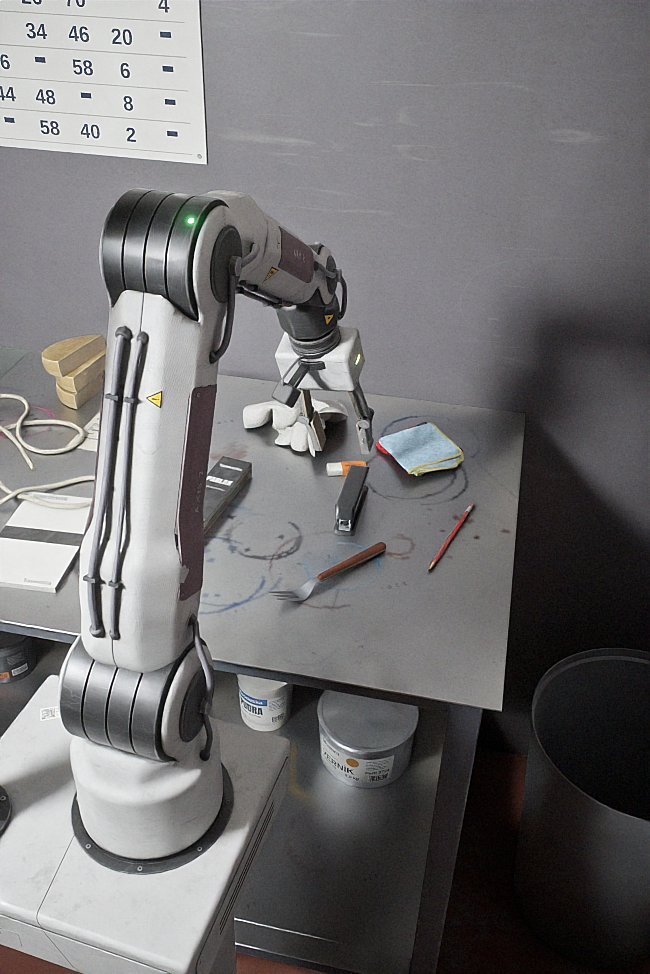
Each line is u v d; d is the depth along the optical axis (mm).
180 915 861
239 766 1002
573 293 1489
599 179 1384
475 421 1590
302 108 1418
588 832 1489
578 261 1459
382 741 1722
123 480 751
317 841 1676
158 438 745
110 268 720
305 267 970
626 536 1727
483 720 2084
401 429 1562
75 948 859
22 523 1306
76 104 1486
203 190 1526
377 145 1425
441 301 1545
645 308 1478
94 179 1556
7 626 1191
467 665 1112
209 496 1343
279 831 1691
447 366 1610
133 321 726
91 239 1620
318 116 1420
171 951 832
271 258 872
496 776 2071
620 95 1314
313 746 1853
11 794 965
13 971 1687
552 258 1465
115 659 801
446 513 1367
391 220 1486
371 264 1535
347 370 1132
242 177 1500
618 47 1281
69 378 1561
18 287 1708
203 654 820
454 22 1307
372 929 1542
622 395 1570
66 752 1011
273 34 1368
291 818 1714
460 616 1183
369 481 1431
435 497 1400
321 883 1608
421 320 1572
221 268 726
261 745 1026
